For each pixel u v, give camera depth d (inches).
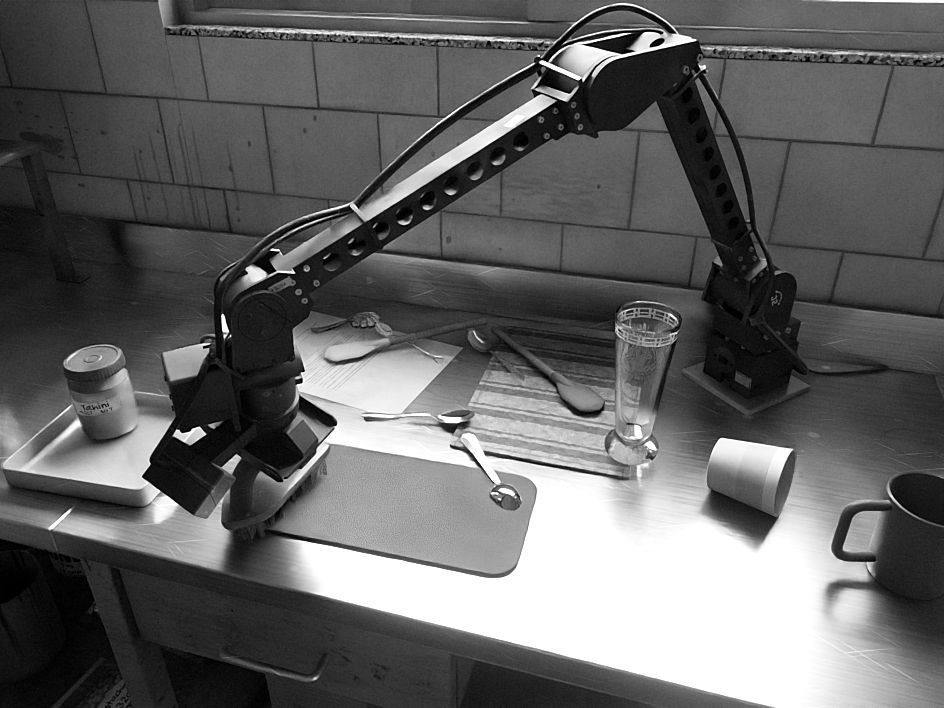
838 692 26.03
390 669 33.38
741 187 42.06
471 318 49.74
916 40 37.98
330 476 35.76
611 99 28.37
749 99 39.79
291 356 27.46
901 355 43.45
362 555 31.62
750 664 27.00
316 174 49.45
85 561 35.57
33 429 39.43
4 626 54.04
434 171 28.21
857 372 43.55
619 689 27.27
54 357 45.74
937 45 37.83
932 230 40.35
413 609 29.18
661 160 42.62
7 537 34.31
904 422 39.50
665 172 42.87
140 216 55.36
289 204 51.16
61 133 53.82
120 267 57.13
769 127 40.17
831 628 28.32
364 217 27.50
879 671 26.73
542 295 48.29
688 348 46.20
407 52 43.83
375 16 45.88
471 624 28.56
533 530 32.82
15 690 56.26
